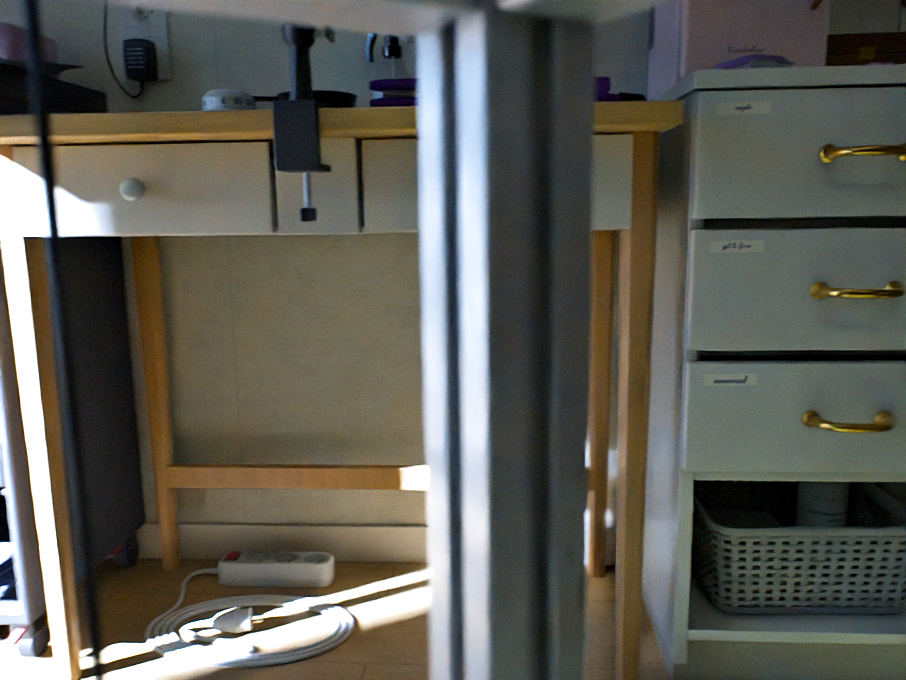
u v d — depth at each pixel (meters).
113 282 1.328
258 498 1.445
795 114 0.878
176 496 1.454
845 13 1.239
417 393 1.391
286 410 1.412
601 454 1.325
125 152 0.944
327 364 1.392
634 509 0.984
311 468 1.365
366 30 0.228
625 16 1.261
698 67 1.021
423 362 1.380
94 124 0.866
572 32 0.224
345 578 1.377
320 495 1.436
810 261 0.904
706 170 0.894
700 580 1.125
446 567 0.259
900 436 0.933
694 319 0.924
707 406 0.941
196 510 1.457
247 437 1.425
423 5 0.202
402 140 0.921
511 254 0.223
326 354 1.389
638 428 0.965
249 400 1.413
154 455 1.378
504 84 0.214
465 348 0.235
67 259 1.188
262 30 1.300
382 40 1.291
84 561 0.236
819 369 0.925
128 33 1.307
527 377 0.233
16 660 1.140
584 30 0.226
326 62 1.303
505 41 0.212
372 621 1.233
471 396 0.234
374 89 0.907
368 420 1.405
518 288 0.226
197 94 1.325
